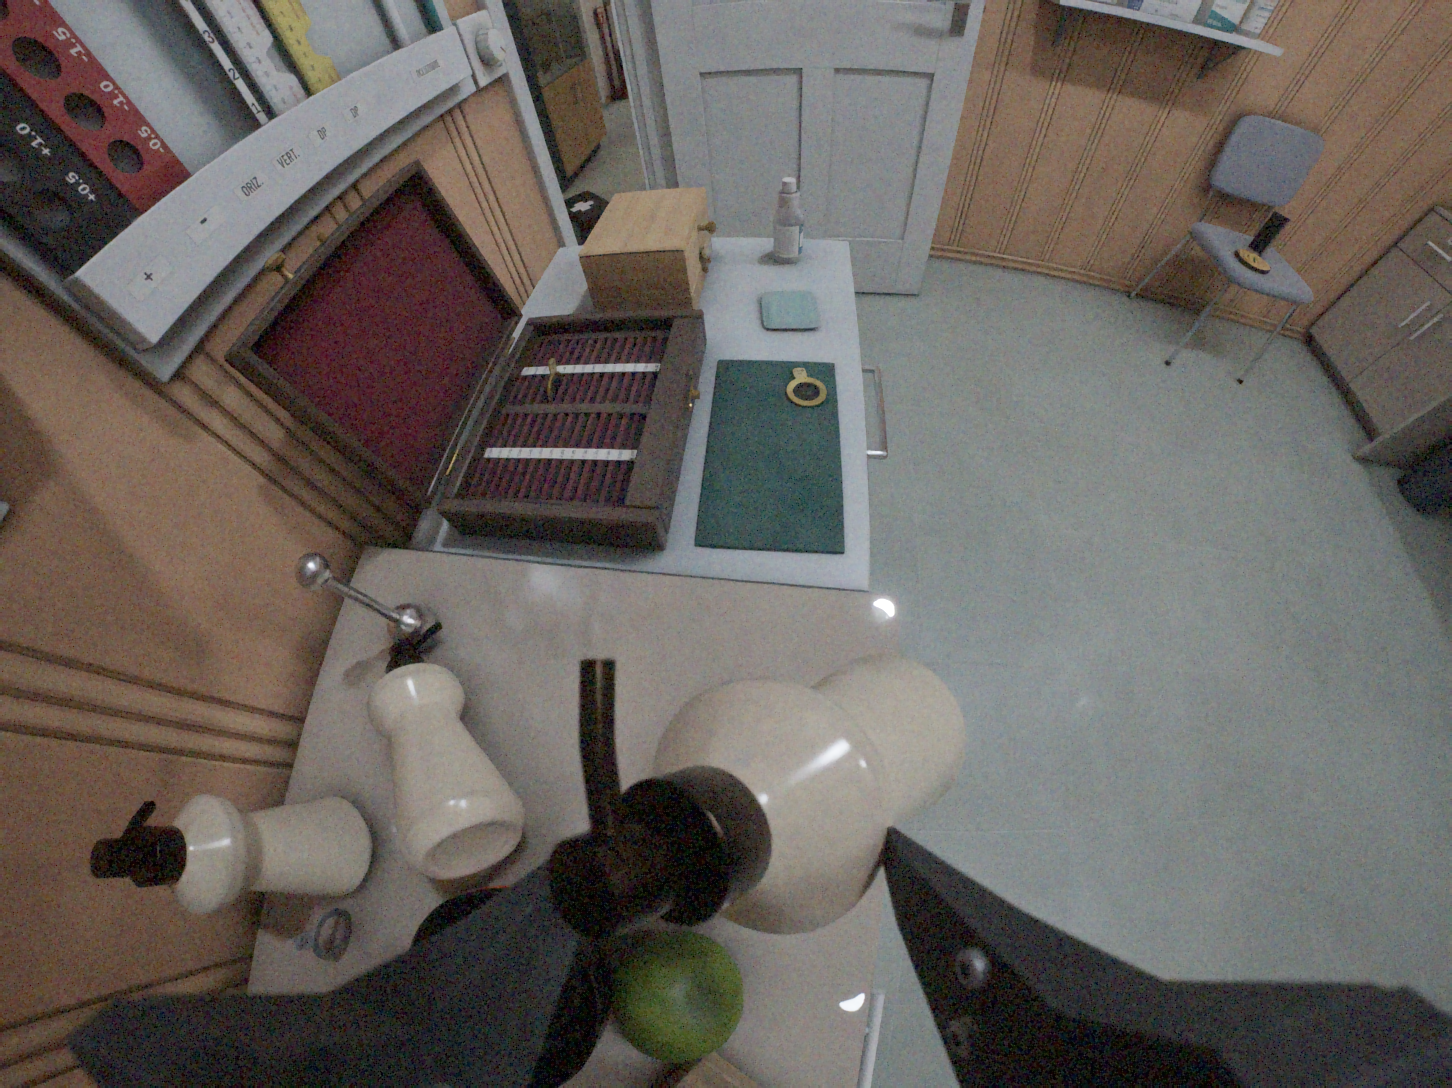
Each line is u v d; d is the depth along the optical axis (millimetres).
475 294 420
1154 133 1053
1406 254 923
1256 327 1505
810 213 1400
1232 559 1074
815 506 383
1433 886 572
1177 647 999
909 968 795
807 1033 212
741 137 1186
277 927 251
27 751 137
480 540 406
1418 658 818
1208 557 1089
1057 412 1366
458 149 426
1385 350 1058
